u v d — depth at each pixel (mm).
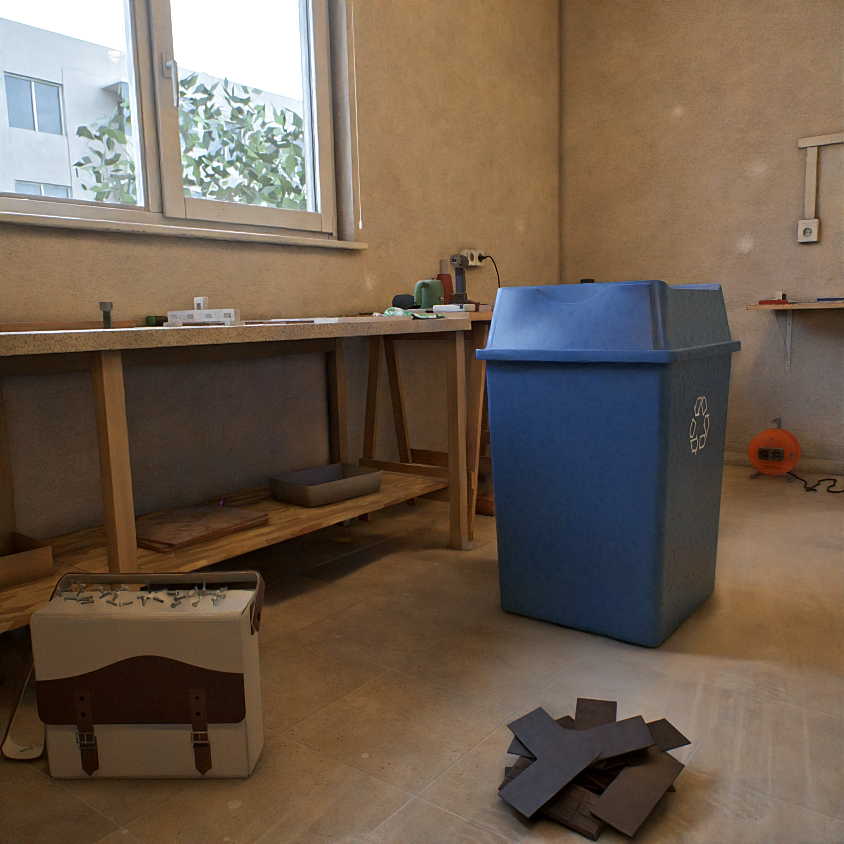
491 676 1696
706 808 1231
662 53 3823
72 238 2085
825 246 3496
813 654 1762
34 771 1381
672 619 1854
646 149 3932
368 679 1698
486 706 1568
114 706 1321
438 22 3292
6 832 1217
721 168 3724
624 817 1173
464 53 3456
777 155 3568
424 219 3303
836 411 3554
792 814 1211
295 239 2664
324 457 2911
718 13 3644
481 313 2600
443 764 1369
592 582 1865
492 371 1941
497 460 1976
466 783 1312
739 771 1326
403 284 3218
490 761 1375
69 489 2123
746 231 3691
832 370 3542
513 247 3896
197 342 1680
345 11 2850
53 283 2051
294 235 2832
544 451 1889
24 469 2022
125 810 1264
